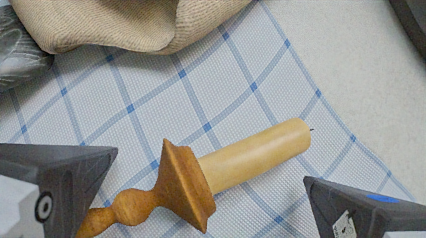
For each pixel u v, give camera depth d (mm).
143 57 133
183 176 86
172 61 133
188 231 120
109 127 125
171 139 127
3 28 110
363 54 143
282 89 135
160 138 127
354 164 131
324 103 135
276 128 108
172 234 119
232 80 134
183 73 133
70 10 106
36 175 52
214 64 135
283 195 126
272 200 125
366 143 134
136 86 130
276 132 106
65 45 109
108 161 102
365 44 144
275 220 124
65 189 67
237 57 136
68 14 105
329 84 138
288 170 129
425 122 140
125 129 125
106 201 120
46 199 55
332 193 87
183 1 107
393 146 135
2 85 104
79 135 124
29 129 122
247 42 137
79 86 128
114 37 117
